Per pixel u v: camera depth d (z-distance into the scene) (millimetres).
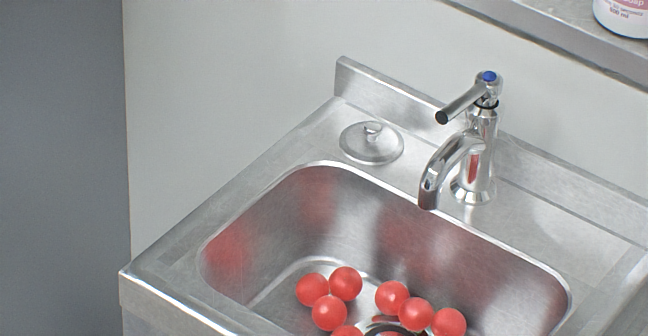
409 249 1646
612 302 1514
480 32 1582
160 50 1899
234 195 1604
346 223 1683
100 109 1948
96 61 1898
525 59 1565
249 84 1834
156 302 1504
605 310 1506
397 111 1687
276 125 1843
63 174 1942
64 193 1961
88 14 1844
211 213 1583
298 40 1746
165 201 2052
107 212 2062
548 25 1391
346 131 1679
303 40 1742
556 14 1387
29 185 1892
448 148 1523
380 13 1651
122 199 2079
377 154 1652
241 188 1613
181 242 1549
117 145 2014
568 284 1532
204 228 1566
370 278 1696
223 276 1601
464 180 1604
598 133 1558
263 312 1653
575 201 1601
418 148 1674
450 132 1656
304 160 1650
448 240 1609
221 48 1831
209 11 1810
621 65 1366
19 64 1777
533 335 1594
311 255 1713
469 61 1611
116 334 2218
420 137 1686
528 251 1564
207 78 1873
